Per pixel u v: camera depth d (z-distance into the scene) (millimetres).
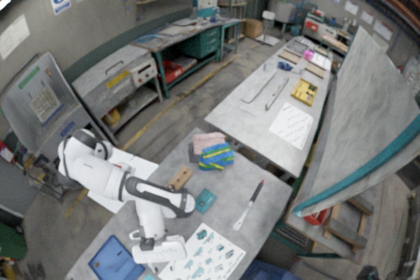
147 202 503
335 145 690
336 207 751
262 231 726
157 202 467
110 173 431
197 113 2258
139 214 494
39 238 1111
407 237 1009
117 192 425
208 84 2604
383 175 243
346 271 1106
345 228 637
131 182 439
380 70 391
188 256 658
